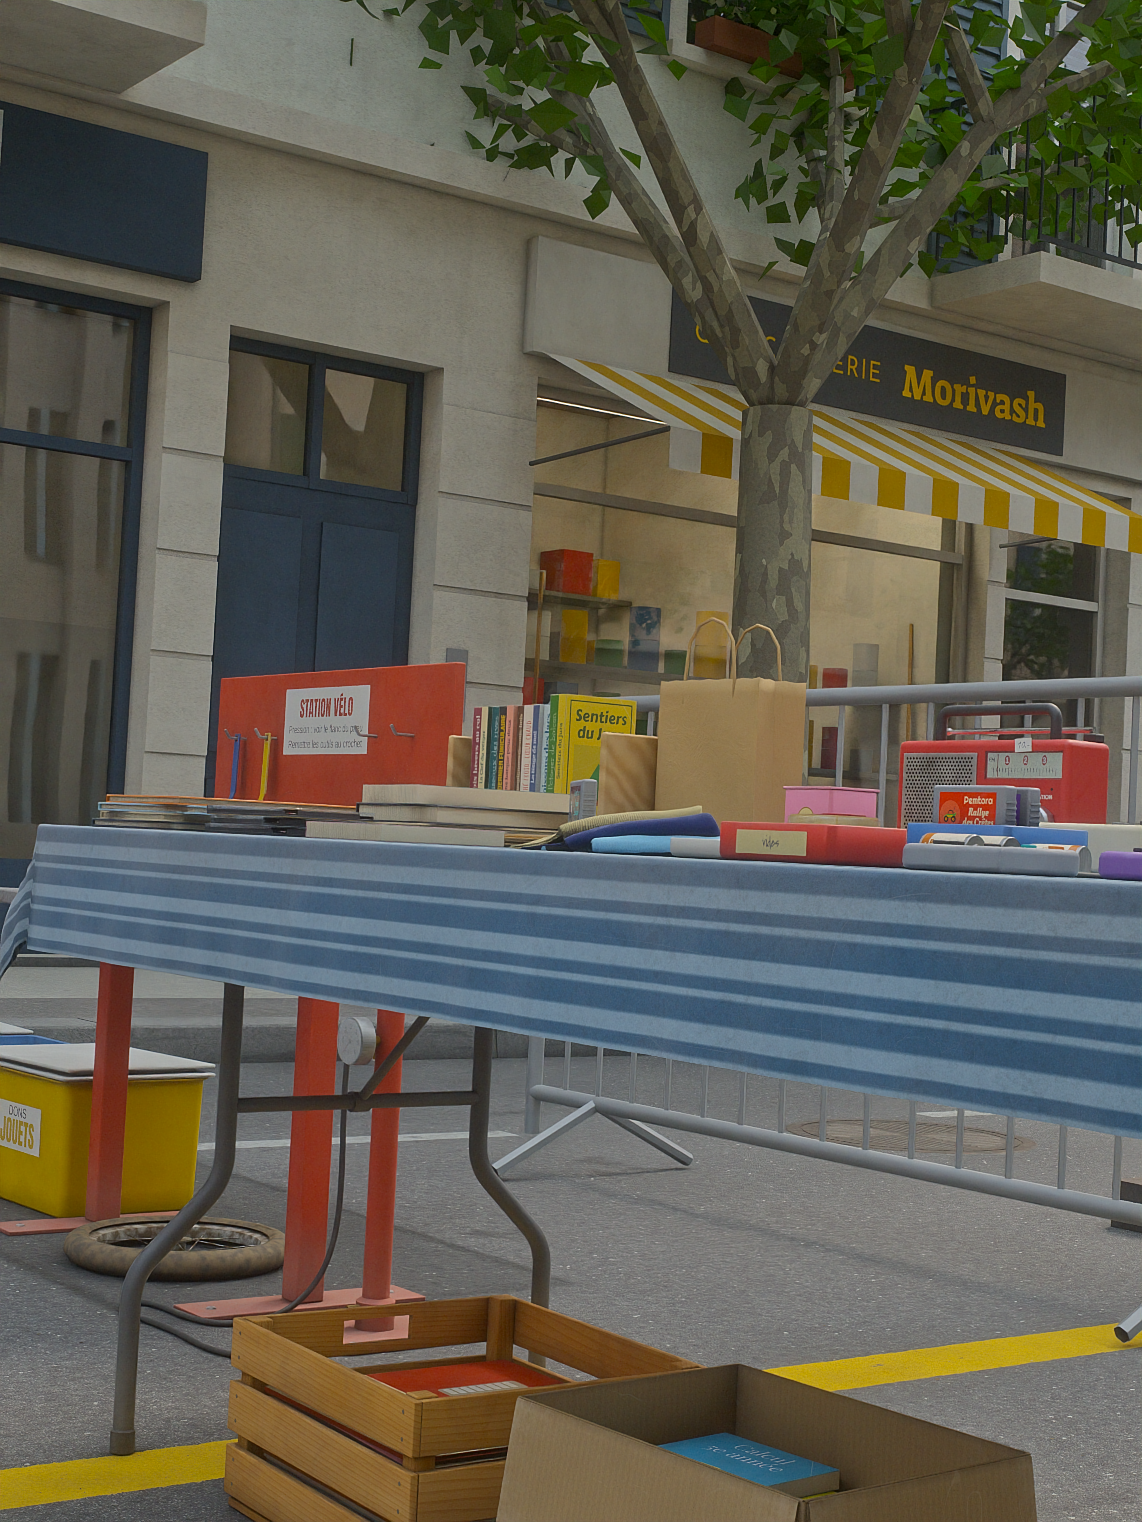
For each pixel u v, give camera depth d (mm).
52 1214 4152
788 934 1607
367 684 3843
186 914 2393
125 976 4105
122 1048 4101
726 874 1670
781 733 2695
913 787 2417
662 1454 1859
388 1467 2139
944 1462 1981
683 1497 1829
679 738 2760
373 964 2071
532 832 2574
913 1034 1498
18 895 2739
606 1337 2453
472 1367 2540
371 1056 3278
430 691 3676
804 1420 2117
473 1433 2144
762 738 2668
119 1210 4098
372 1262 3298
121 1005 4100
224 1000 2702
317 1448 2259
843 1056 1547
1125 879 1446
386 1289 3304
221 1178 2686
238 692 4231
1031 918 1423
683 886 1710
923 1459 2000
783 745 2696
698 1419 2158
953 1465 1973
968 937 1466
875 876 1541
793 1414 2129
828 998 1566
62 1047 4508
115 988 4093
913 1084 1494
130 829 2529
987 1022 1446
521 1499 1980
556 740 2872
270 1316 2453
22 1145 4258
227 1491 2421
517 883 1892
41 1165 4195
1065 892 1401
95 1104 4101
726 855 1725
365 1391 2185
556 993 1829
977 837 1728
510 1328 2603
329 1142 3493
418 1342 2560
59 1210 4137
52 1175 4158
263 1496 2350
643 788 2794
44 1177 4184
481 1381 2476
